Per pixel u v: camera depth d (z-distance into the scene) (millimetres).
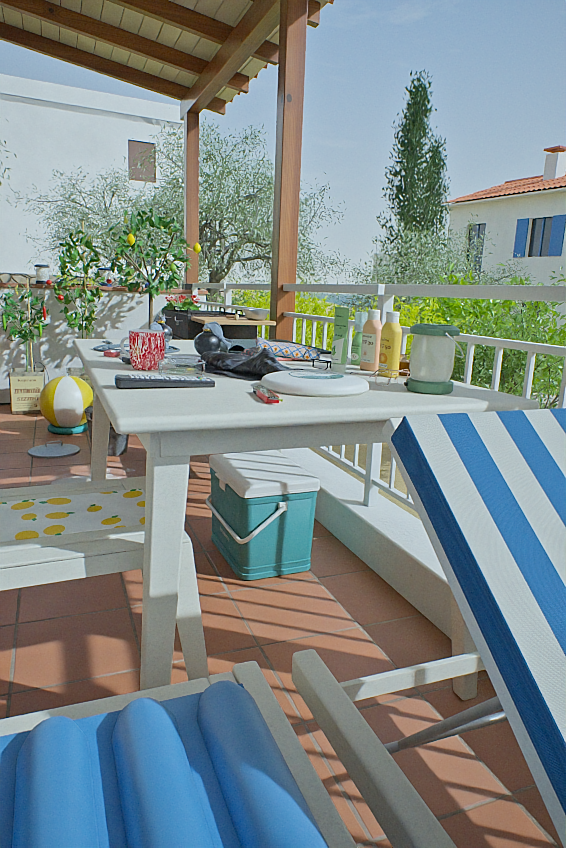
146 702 739
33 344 4401
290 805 596
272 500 1853
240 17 3400
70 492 1372
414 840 666
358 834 1023
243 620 1671
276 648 1546
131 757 657
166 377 1187
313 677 935
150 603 1037
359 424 1126
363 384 1192
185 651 1167
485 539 619
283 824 573
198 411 964
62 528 1164
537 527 648
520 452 720
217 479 2043
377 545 1967
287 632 1621
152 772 629
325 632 1628
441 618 1651
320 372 1286
